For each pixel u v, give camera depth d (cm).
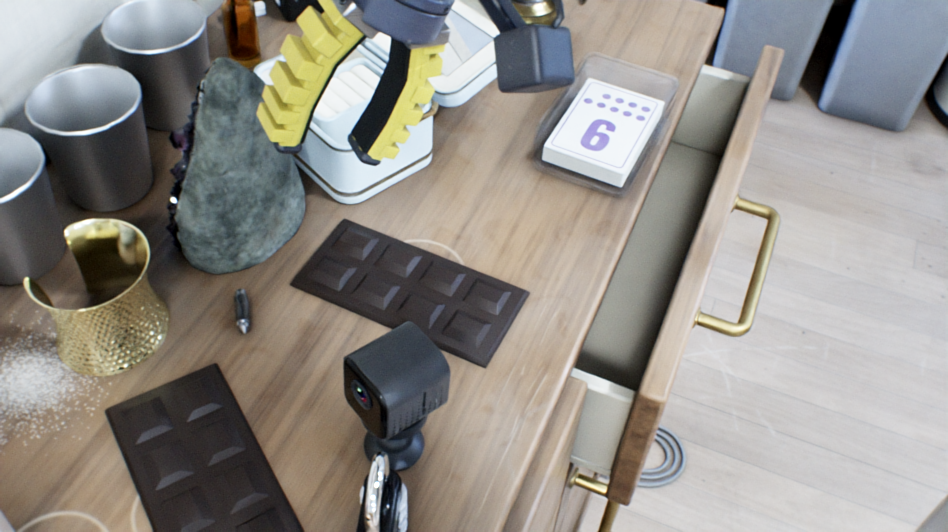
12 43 58.3
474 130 67.0
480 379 52.7
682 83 71.5
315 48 42.6
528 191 63.0
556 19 36.8
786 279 166.4
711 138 83.5
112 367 51.7
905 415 148.1
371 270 57.2
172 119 64.7
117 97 60.1
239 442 48.9
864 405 149.1
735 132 69.6
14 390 51.0
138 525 46.1
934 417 148.1
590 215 61.7
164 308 54.4
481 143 66.0
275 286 56.6
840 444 144.1
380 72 63.4
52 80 58.0
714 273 166.7
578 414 54.2
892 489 139.3
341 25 42.3
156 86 62.1
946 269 169.5
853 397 150.0
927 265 170.0
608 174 62.7
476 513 47.2
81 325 49.3
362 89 62.4
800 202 179.7
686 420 146.0
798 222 176.1
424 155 63.2
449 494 47.9
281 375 52.3
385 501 41.9
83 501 46.9
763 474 140.1
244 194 54.1
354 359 43.6
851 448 143.7
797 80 196.2
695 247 61.6
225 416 50.0
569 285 57.6
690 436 144.1
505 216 61.3
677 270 75.1
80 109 60.3
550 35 36.8
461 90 61.7
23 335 53.5
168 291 56.0
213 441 48.5
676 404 147.9
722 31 195.4
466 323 54.3
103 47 66.3
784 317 160.6
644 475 138.6
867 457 142.8
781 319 160.2
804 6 183.1
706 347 155.6
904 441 144.9
